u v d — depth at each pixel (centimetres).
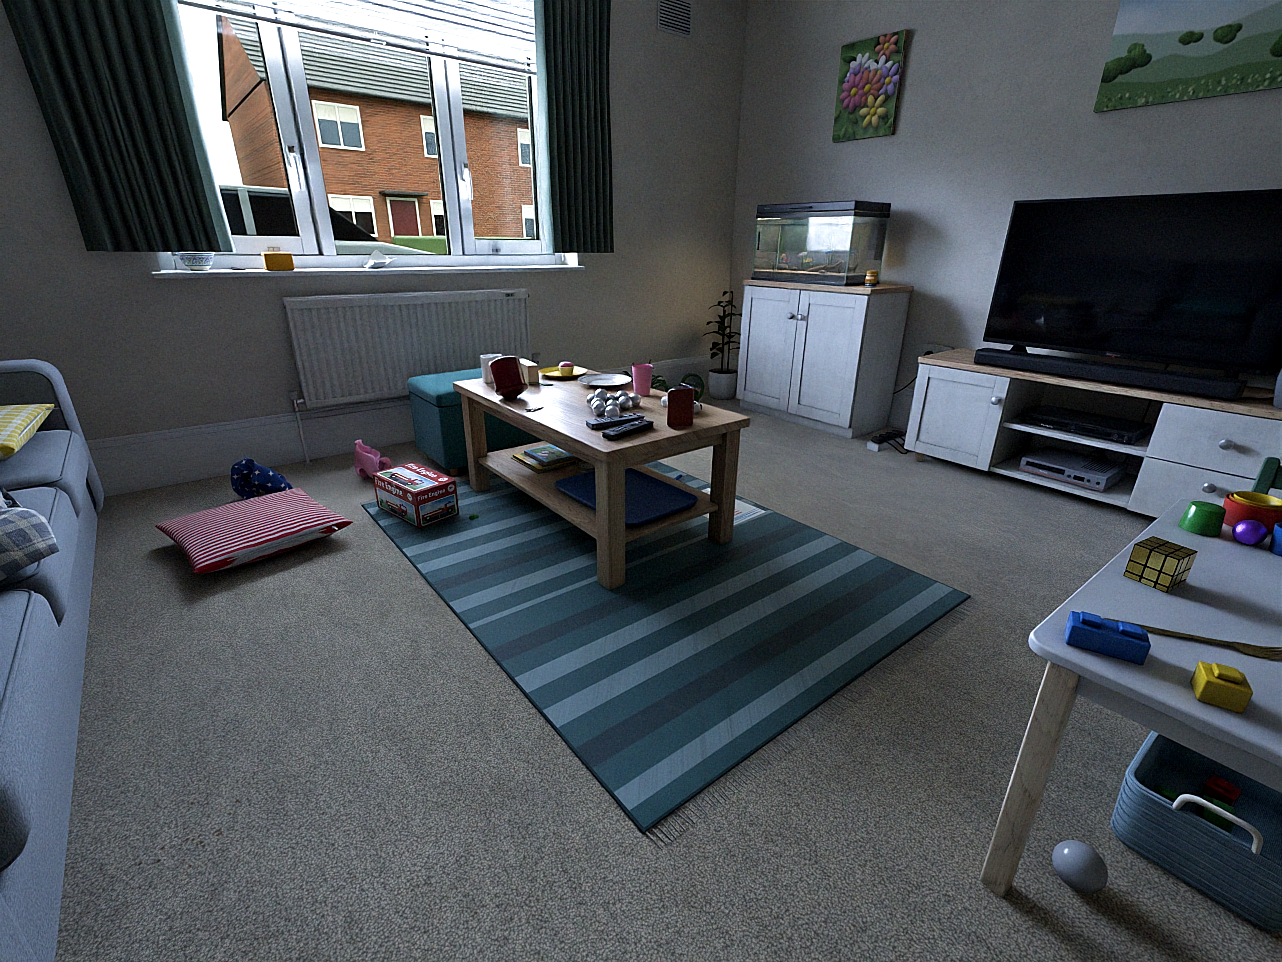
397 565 184.5
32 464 139.8
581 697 131.5
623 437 164.5
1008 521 219.5
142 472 234.4
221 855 98.3
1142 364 242.5
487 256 308.9
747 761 116.8
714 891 93.6
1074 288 234.6
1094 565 190.2
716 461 189.9
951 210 284.6
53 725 92.0
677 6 316.9
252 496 228.0
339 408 272.5
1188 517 109.2
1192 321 210.6
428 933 87.6
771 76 342.9
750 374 348.0
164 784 110.8
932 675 140.8
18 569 92.7
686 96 337.6
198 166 214.5
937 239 292.3
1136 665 74.2
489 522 211.8
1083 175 243.7
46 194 198.8
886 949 86.4
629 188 332.4
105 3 187.7
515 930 88.0
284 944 86.2
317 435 269.1
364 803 107.3
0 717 69.1
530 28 279.4
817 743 121.2
